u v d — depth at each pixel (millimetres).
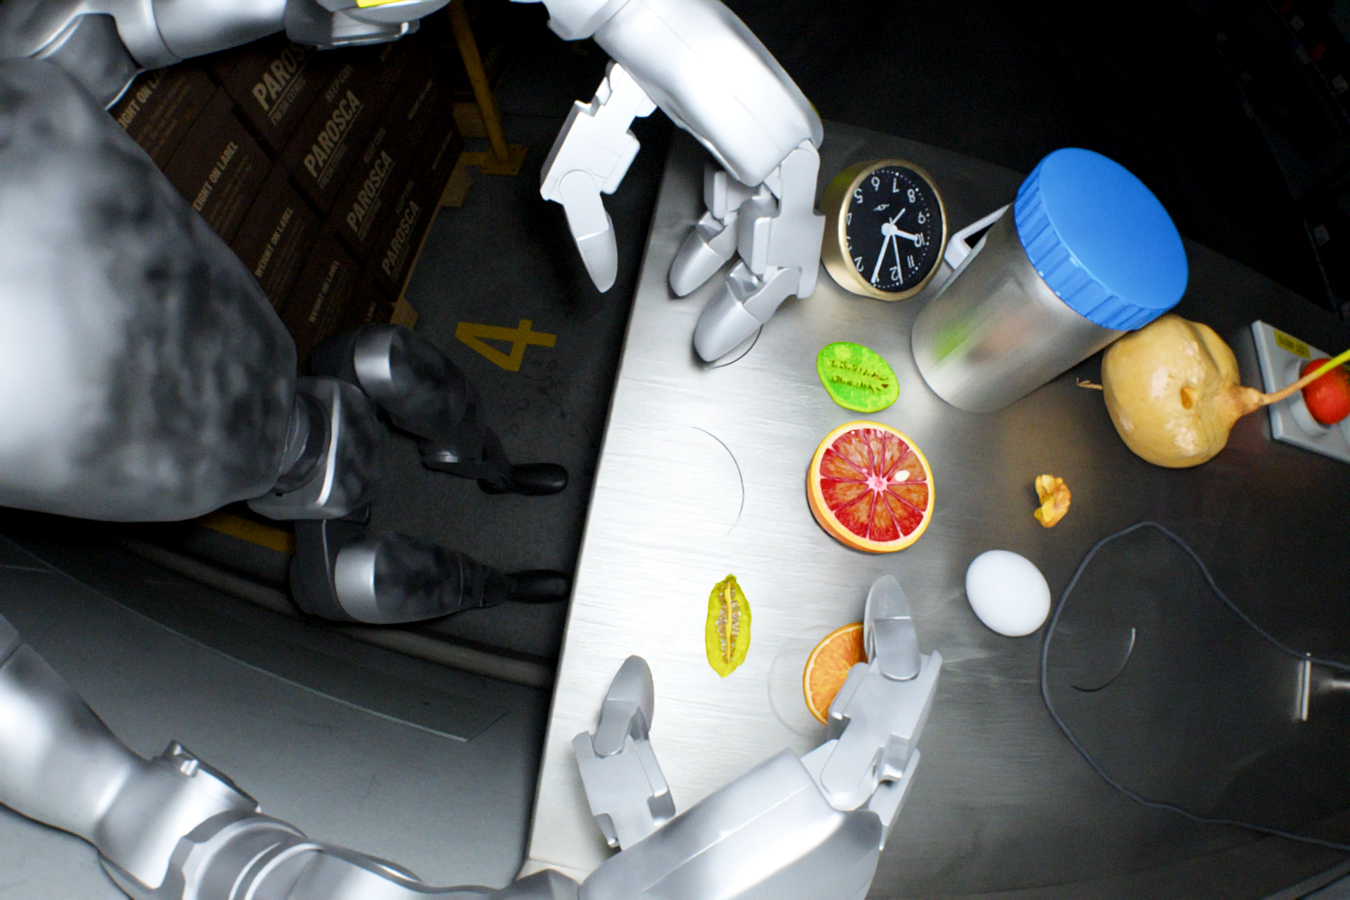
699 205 368
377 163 949
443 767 498
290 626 921
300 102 691
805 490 314
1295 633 285
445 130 1172
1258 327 353
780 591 298
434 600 545
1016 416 330
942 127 1546
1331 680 266
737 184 233
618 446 319
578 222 203
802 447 321
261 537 1142
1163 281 186
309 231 811
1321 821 229
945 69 1642
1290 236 1562
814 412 327
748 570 301
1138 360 261
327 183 821
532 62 1584
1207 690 277
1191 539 308
